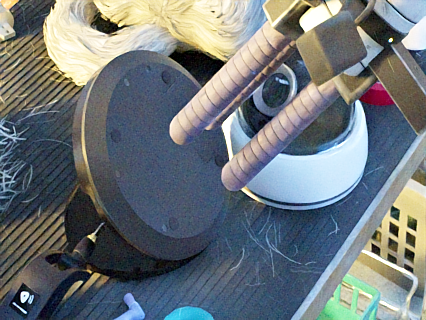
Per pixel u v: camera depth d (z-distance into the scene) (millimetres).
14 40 963
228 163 629
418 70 577
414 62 582
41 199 819
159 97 756
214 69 936
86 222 796
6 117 888
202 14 870
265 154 615
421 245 1709
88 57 888
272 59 584
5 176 835
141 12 902
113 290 757
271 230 800
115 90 727
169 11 883
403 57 570
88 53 888
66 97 907
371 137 875
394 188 846
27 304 715
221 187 781
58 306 745
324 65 495
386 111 898
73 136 721
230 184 628
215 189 776
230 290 757
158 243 731
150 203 728
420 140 872
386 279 1841
